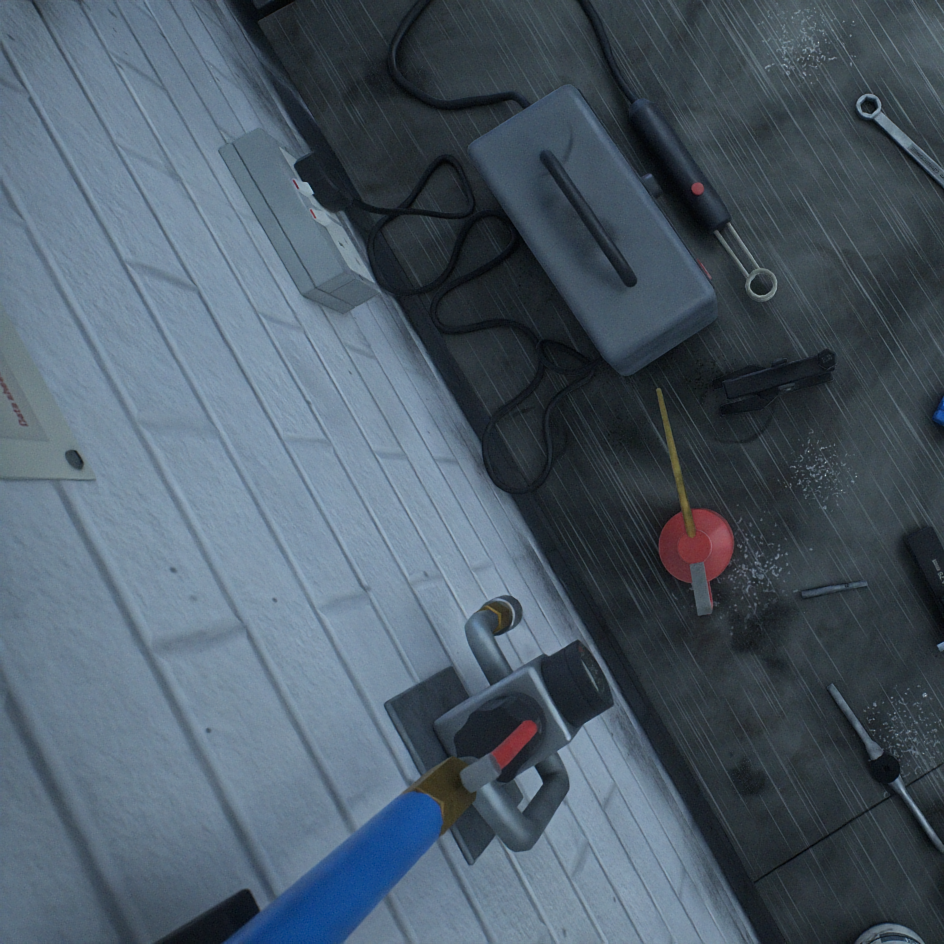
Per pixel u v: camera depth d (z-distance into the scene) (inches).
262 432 24.11
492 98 44.74
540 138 39.54
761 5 45.73
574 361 43.88
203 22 41.83
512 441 43.49
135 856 13.20
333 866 13.19
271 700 18.09
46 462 15.87
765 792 41.80
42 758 12.68
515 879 23.44
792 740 42.03
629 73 45.38
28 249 19.09
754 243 44.47
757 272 43.21
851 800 41.75
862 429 43.51
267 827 16.02
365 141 45.04
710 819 46.74
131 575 16.37
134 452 18.48
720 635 42.52
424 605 27.61
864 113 44.75
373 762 20.25
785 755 41.96
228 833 15.10
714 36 45.57
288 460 24.59
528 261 44.40
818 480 43.26
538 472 43.33
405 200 44.46
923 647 42.44
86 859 12.45
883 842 41.56
